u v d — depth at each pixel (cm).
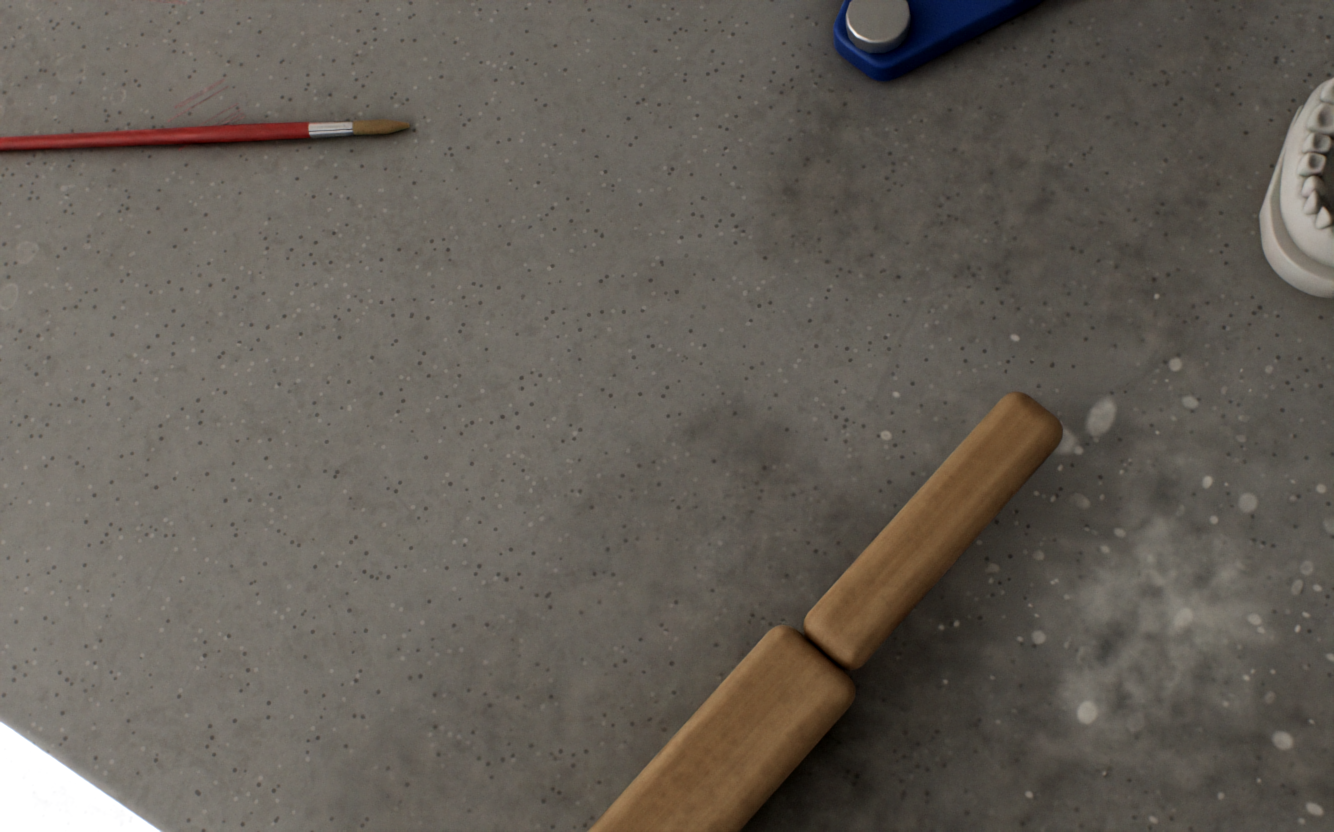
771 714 44.8
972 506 46.0
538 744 48.7
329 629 50.6
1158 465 49.2
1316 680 46.7
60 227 56.4
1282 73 52.9
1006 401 47.0
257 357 53.9
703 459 51.0
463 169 55.3
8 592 52.3
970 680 47.8
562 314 53.1
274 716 49.9
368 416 52.8
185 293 55.0
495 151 55.3
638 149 54.7
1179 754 46.5
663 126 54.9
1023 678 47.7
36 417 54.1
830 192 53.4
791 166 53.9
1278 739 46.2
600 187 54.4
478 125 55.7
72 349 54.8
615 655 49.3
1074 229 52.0
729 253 53.1
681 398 51.7
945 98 54.0
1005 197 52.6
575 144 55.1
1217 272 51.0
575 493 51.1
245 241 55.4
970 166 53.1
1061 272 51.6
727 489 50.6
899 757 47.4
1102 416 49.8
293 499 52.1
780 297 52.4
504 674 49.5
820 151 53.9
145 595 51.7
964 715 47.5
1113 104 53.2
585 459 51.4
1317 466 48.7
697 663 48.9
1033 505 49.3
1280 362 49.8
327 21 57.8
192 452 53.1
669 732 48.4
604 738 48.5
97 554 52.3
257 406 53.3
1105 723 47.0
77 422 53.9
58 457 53.6
